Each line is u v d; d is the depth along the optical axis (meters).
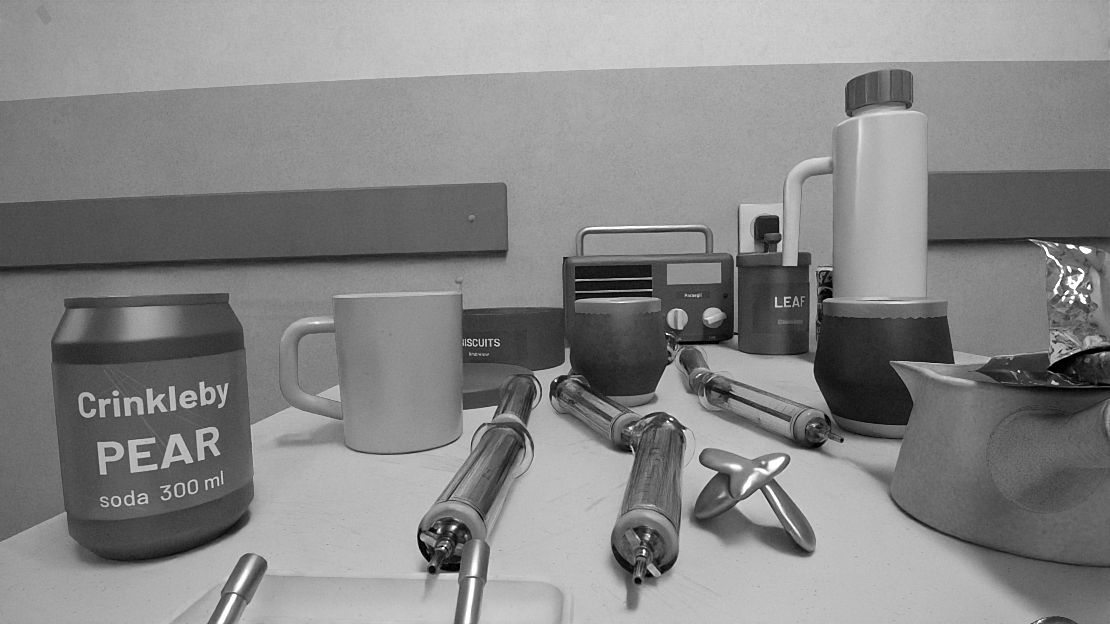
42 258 0.981
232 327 0.224
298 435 0.376
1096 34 0.919
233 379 0.222
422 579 0.165
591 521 0.232
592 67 0.950
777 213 0.943
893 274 0.523
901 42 0.931
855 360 0.329
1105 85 0.924
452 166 0.967
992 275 0.951
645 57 0.946
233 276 0.992
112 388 0.191
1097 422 0.145
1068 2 0.917
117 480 0.193
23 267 0.987
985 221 0.926
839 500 0.245
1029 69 0.926
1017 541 0.189
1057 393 0.189
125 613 0.170
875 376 0.321
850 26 0.932
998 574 0.179
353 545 0.215
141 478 0.195
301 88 0.967
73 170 0.989
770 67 0.940
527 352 0.614
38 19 0.973
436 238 0.957
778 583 0.180
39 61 0.978
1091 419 0.149
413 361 0.326
